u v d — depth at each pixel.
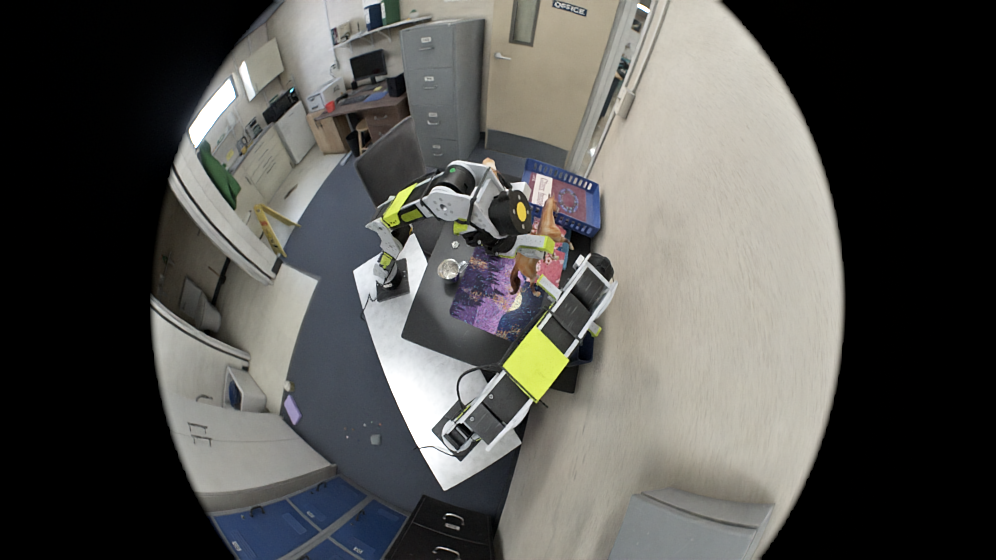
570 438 0.603
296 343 1.280
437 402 0.689
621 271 0.574
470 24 0.852
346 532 0.535
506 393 0.299
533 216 0.839
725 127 0.152
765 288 0.116
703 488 0.128
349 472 1.042
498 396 0.299
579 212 0.813
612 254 0.658
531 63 1.183
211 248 0.943
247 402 0.802
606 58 0.953
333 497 0.726
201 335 0.457
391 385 0.689
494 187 0.316
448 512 0.965
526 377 0.299
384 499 1.019
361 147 1.793
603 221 0.789
